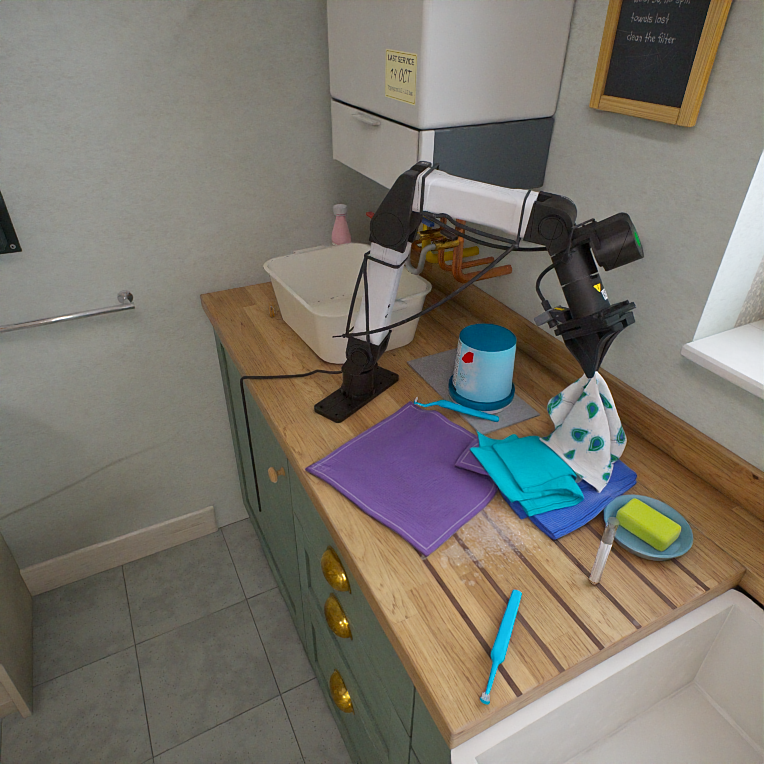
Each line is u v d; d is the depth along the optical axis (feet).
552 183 3.791
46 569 5.935
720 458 3.113
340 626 3.463
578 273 2.840
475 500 3.075
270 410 3.748
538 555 2.800
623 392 3.601
